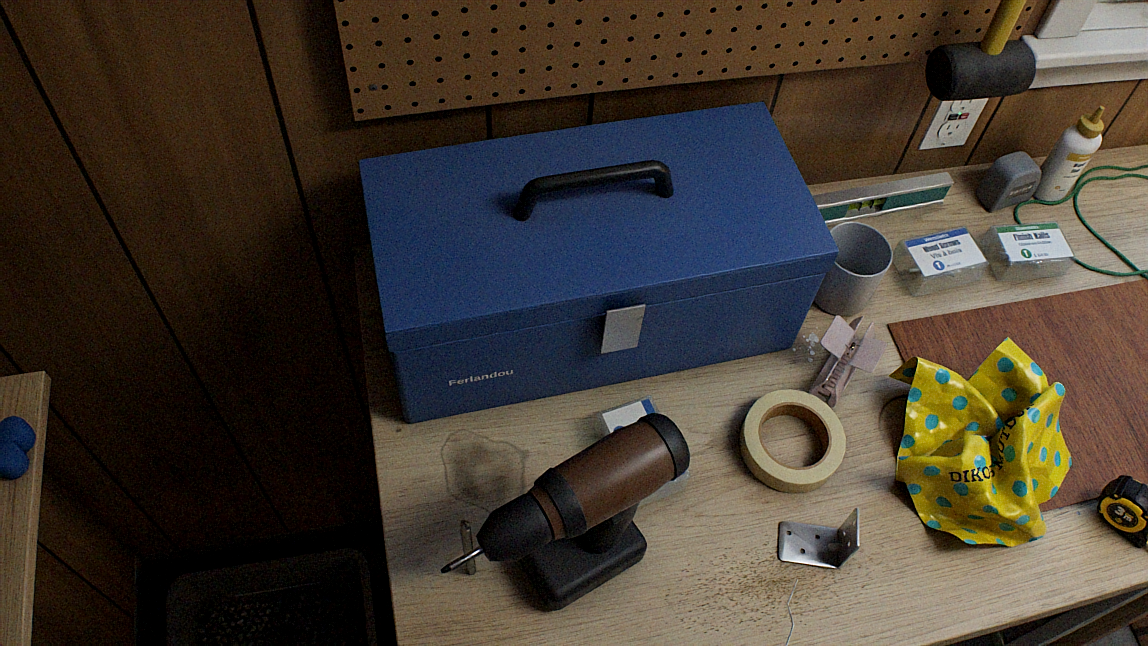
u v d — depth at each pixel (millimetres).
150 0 718
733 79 943
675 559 852
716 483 897
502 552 665
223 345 1136
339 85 839
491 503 873
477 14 781
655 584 838
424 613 811
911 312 1024
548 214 848
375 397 929
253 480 1458
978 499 840
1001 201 1097
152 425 1256
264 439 1355
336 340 1181
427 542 848
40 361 1079
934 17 896
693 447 917
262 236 986
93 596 1388
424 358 817
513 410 930
